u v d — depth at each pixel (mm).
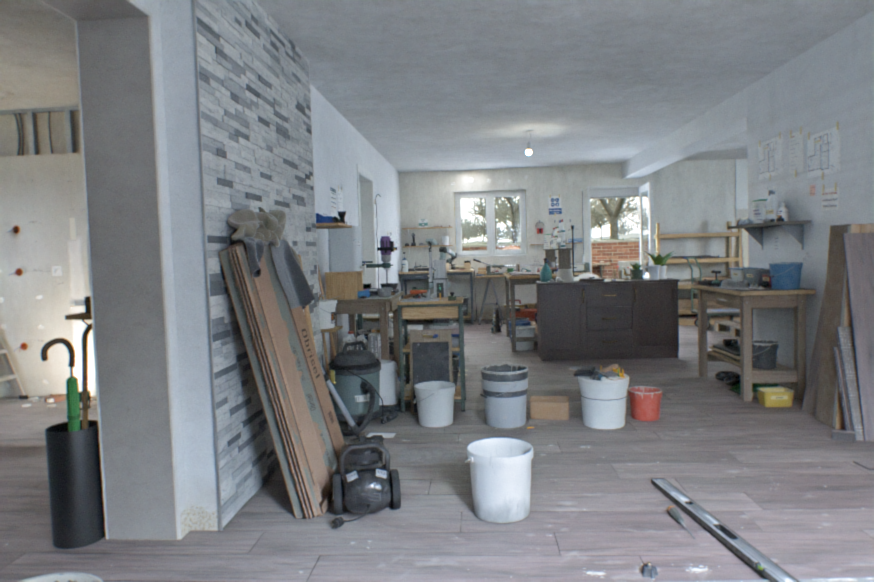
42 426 4489
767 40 4223
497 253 10548
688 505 2691
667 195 10234
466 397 4975
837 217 4157
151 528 2597
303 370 3046
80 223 5385
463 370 4522
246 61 3122
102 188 2531
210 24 2701
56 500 2522
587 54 4419
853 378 3650
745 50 4431
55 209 5395
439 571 2266
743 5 3586
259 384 2736
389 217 9225
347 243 4987
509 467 2622
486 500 2659
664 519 2632
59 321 5448
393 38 3963
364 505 2705
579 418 4248
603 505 2799
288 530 2649
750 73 5039
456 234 10603
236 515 2851
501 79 4997
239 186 3001
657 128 7295
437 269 9495
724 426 3942
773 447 3504
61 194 5383
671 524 2582
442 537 2538
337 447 3131
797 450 3438
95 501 2584
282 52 3733
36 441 4108
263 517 2791
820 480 2994
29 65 4226
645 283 6360
